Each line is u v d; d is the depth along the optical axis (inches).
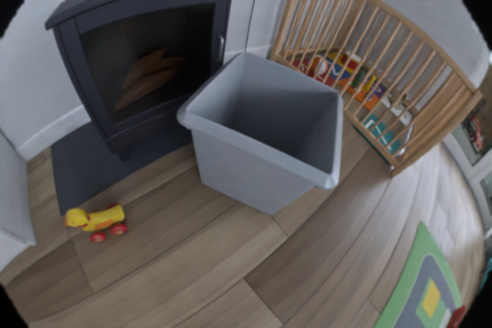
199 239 20.68
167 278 17.67
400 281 20.26
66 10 6.49
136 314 14.67
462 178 40.07
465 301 14.51
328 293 19.19
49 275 13.18
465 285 18.18
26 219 14.42
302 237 22.77
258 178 15.99
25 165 18.65
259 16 33.36
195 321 15.72
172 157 25.62
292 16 38.35
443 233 26.36
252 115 24.48
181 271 18.40
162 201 22.17
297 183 14.06
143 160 24.33
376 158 33.14
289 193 15.83
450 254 23.59
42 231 15.70
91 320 12.45
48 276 13.04
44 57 13.60
